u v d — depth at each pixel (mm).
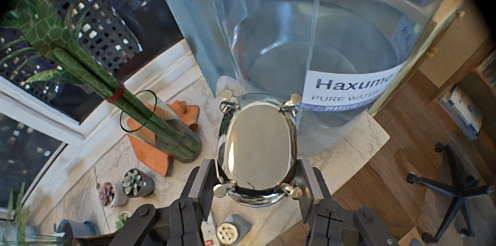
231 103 112
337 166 360
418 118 842
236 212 370
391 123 877
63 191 501
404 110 882
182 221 71
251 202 105
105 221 424
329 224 66
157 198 417
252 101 111
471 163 642
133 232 65
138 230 66
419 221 659
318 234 63
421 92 891
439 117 803
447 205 629
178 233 66
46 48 99
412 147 800
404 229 553
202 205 89
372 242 56
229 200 382
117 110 502
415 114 856
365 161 350
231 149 106
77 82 162
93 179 486
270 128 108
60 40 109
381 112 914
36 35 78
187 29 285
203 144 443
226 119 111
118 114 506
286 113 111
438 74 810
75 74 151
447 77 751
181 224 70
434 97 789
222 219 371
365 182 810
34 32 74
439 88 825
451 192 549
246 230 299
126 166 472
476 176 605
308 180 92
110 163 491
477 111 586
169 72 515
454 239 547
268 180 103
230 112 111
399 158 802
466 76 603
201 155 434
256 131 108
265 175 103
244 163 104
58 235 325
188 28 289
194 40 319
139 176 376
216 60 420
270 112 110
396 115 885
